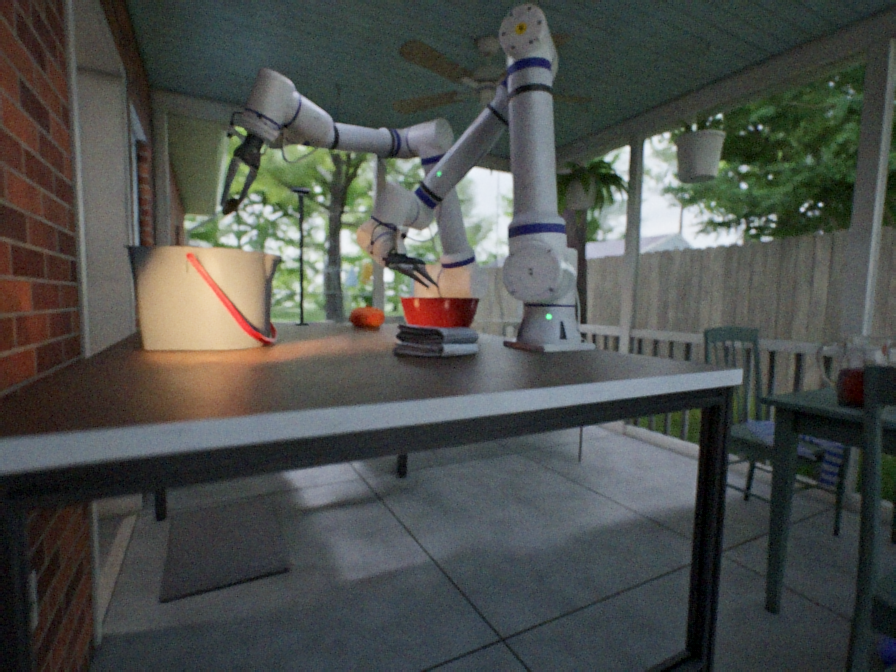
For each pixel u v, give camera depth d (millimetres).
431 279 1250
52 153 1086
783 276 4802
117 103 2031
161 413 540
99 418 514
